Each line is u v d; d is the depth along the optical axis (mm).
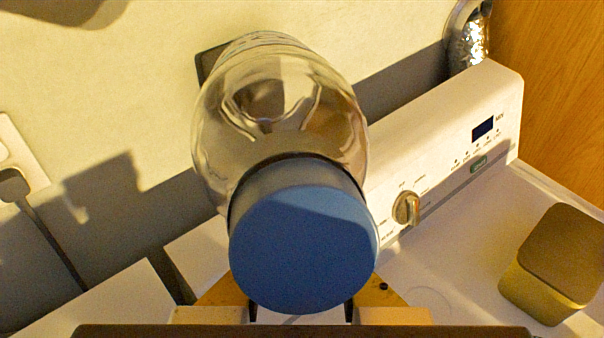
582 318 670
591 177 955
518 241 767
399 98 963
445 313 672
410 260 737
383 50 804
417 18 814
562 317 622
